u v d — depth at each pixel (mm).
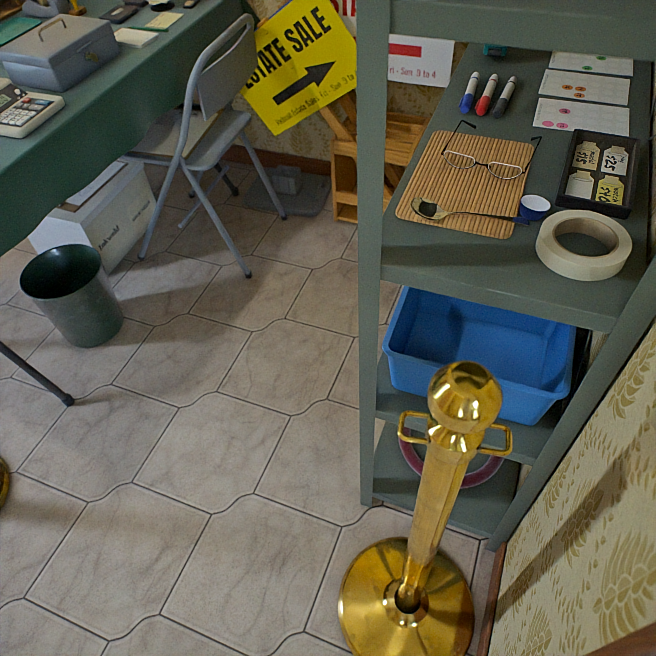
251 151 1950
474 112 941
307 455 1491
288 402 1605
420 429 992
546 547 840
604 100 941
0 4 1772
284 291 1904
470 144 871
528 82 999
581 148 842
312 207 2157
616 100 939
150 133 1768
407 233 744
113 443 1548
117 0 1794
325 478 1444
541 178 808
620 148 837
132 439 1553
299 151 2280
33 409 1639
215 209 2232
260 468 1473
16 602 1285
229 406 1608
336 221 2135
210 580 1293
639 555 479
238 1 1825
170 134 1757
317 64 1665
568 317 653
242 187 2321
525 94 972
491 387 488
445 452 554
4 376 1727
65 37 1388
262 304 1869
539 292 660
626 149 836
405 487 1313
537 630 759
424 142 889
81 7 1722
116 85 1403
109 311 1737
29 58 1333
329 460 1478
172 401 1630
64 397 1619
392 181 2070
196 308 1874
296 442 1518
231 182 2253
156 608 1260
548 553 816
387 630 1167
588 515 665
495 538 1233
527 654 778
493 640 1076
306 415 1573
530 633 794
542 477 953
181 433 1557
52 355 1773
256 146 2348
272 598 1260
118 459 1515
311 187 2244
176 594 1277
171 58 1570
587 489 700
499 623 1061
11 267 2067
